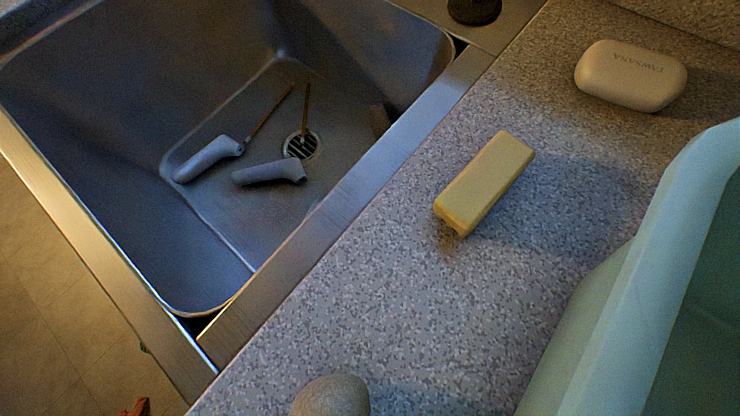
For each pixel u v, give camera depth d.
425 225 0.261
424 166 0.282
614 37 0.324
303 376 0.224
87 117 0.502
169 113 0.606
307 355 0.229
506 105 0.301
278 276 0.273
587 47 0.321
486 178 0.234
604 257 0.240
